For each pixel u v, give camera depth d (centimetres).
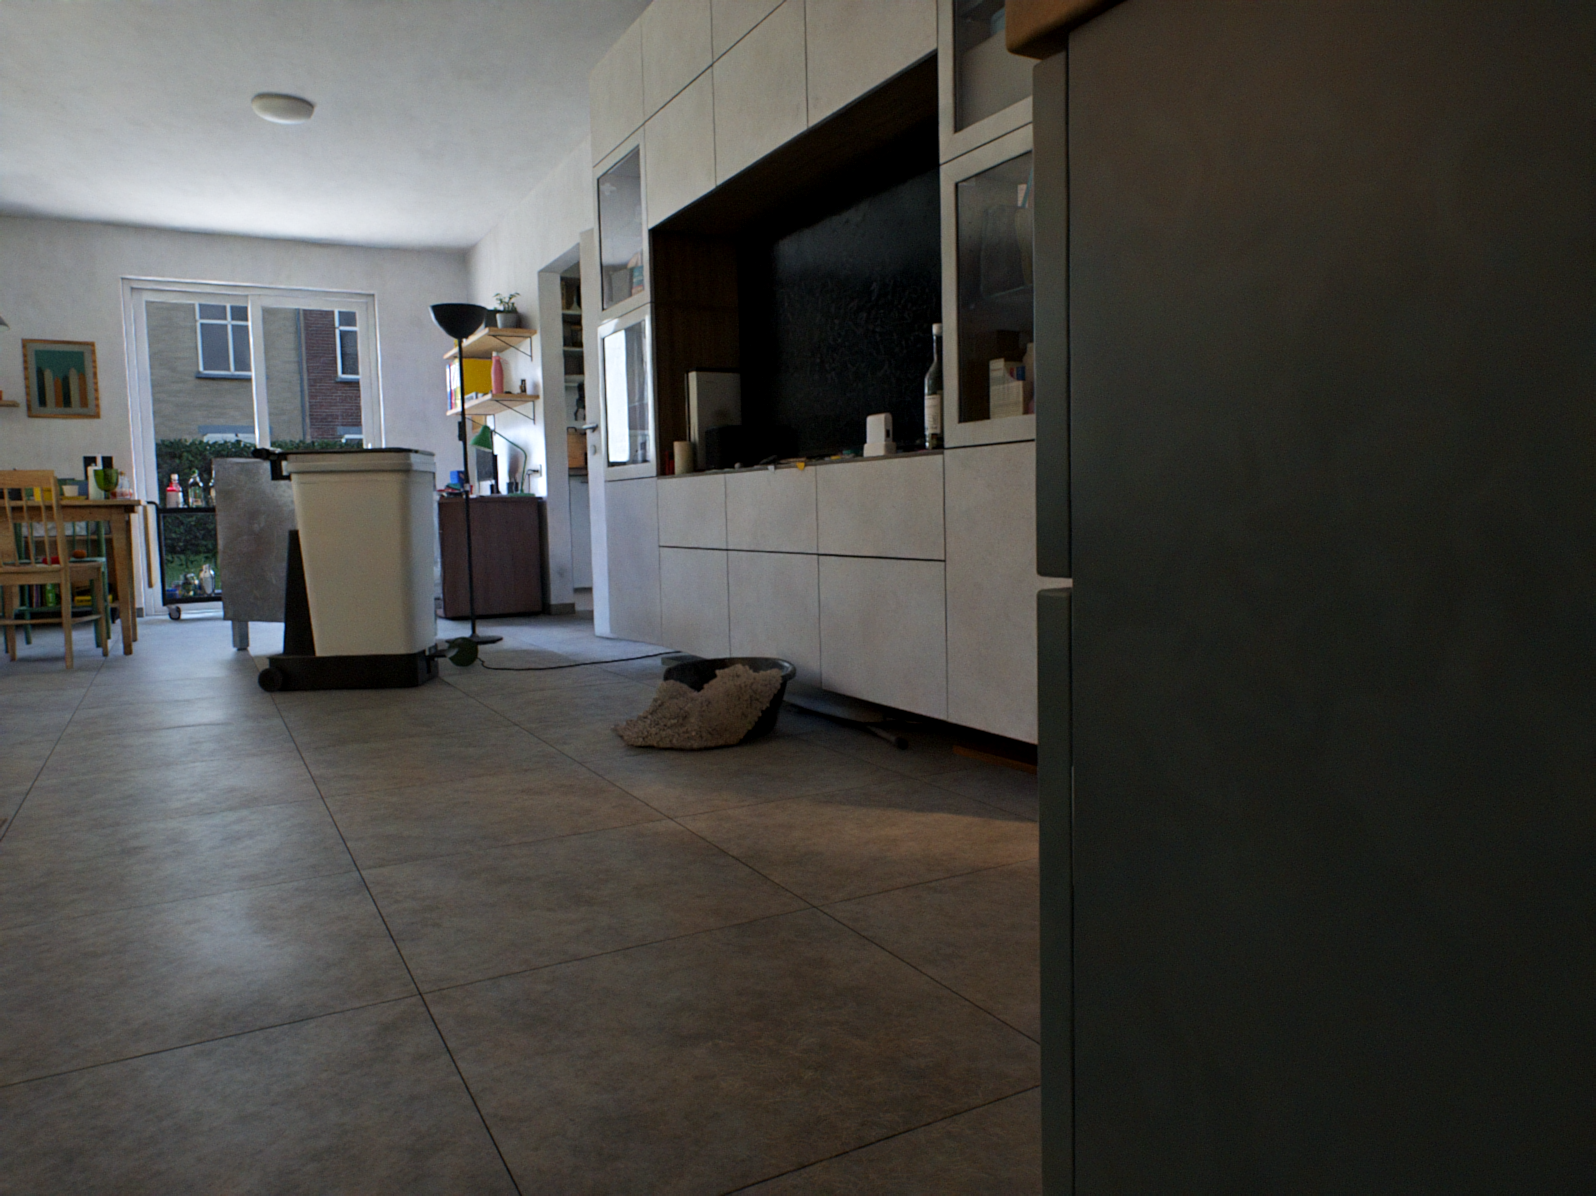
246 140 577.6
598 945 164.5
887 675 286.2
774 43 318.2
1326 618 27.5
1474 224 23.9
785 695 345.4
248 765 291.3
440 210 719.4
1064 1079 37.4
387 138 580.0
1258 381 28.8
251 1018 143.3
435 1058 131.5
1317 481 27.5
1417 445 25.2
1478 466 24.1
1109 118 32.8
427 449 838.6
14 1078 129.3
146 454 764.1
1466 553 24.4
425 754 299.4
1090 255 33.8
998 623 245.5
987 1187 104.1
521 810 240.4
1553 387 22.7
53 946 169.5
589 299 551.2
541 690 402.4
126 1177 109.2
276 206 700.7
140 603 755.2
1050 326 35.8
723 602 371.5
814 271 359.9
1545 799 23.3
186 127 556.4
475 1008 144.6
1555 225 22.5
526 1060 130.5
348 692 409.1
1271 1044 29.7
